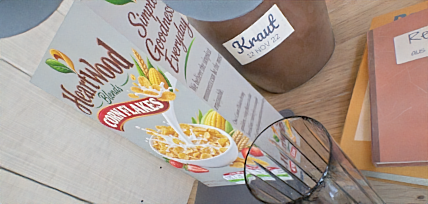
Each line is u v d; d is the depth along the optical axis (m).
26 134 0.332
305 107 0.405
